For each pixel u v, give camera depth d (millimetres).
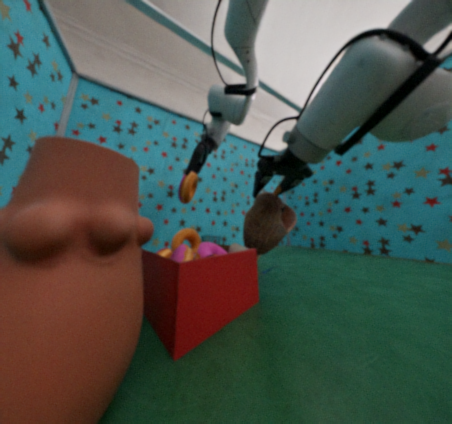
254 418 117
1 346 77
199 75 1877
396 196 765
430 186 674
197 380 146
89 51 1449
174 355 167
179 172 931
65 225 97
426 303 296
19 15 444
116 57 1565
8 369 75
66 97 698
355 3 1278
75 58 1379
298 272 505
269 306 285
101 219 112
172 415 119
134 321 130
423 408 123
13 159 471
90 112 752
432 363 164
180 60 1709
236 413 120
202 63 1741
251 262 304
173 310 183
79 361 91
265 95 2160
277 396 132
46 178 108
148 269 274
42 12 522
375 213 831
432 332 213
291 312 264
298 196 1277
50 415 80
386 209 793
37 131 553
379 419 116
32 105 521
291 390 137
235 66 723
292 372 154
